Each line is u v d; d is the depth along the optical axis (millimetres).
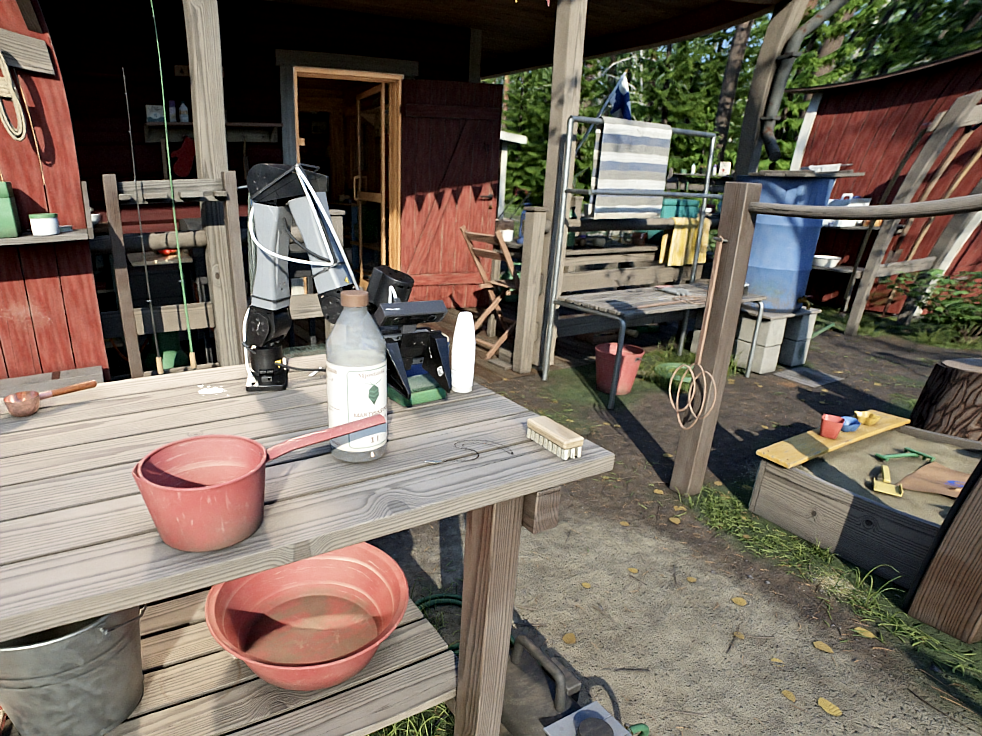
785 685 1468
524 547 2052
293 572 1301
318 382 1182
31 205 2145
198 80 2408
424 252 5463
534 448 905
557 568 1943
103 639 876
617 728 1133
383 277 1006
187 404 1066
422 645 1178
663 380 3730
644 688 1474
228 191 2459
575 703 1229
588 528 2173
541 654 1225
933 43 20058
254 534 679
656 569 1936
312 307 3057
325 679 1041
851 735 1357
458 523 2188
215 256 2697
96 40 3875
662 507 2313
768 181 3635
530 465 851
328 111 7542
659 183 3615
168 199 2399
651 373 3910
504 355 4063
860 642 1620
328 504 743
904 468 2158
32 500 737
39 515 705
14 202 2042
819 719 1382
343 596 1304
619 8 4332
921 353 4501
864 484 2043
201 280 3012
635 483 2498
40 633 1041
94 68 3916
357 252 7387
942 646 1643
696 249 4032
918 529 1783
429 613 1734
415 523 744
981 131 5356
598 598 1808
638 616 1729
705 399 2224
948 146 5462
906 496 1999
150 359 3037
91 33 3875
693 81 19452
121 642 921
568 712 1188
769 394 3562
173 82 4187
